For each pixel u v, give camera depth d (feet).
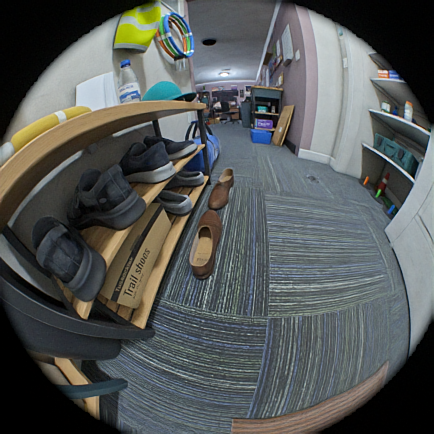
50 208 0.499
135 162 0.895
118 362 0.511
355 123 1.616
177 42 0.903
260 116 6.849
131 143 1.419
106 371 0.362
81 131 0.227
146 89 1.195
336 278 1.027
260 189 2.243
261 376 0.526
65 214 0.686
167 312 0.994
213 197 1.939
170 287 1.176
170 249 1.243
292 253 1.342
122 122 0.518
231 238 1.561
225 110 11.588
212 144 2.470
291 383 0.400
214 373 0.587
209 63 6.638
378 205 1.797
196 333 0.863
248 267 1.289
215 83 14.049
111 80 0.436
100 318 0.702
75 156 0.666
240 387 0.466
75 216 0.619
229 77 11.661
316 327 0.743
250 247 1.454
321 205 1.873
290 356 0.614
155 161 0.881
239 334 0.842
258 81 10.735
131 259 0.828
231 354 0.716
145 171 0.949
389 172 1.718
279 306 0.973
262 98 4.531
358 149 2.152
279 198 2.040
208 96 15.376
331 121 2.269
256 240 1.513
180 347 0.761
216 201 1.878
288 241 1.459
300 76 1.767
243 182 2.437
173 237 1.347
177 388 0.444
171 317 0.962
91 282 0.351
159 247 1.225
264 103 6.150
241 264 1.320
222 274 1.259
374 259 1.004
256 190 2.226
